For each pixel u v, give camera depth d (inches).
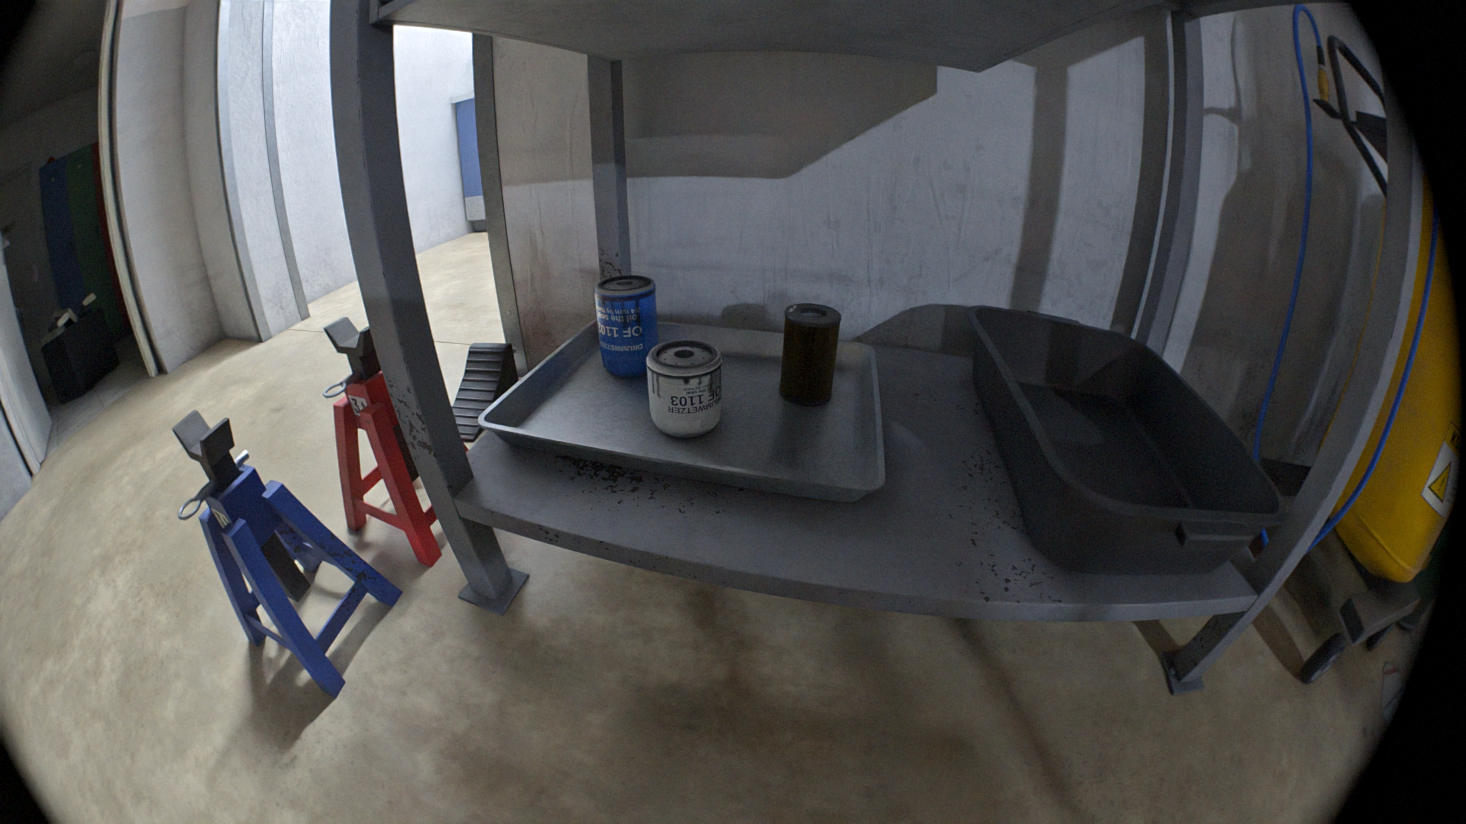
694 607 20.47
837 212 26.65
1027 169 21.45
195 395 39.46
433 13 9.45
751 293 30.86
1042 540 13.07
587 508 16.66
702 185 28.11
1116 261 21.72
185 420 12.01
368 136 10.34
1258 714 7.47
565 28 14.24
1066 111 18.67
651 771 13.78
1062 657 15.51
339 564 17.06
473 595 20.37
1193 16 9.32
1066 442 18.60
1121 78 15.88
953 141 22.28
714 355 19.00
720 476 17.03
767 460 18.63
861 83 22.25
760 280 30.24
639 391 23.45
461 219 105.00
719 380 19.15
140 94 26.01
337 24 8.31
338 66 9.06
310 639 14.33
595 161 25.95
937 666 16.67
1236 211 15.65
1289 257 14.15
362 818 10.08
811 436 19.93
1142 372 19.74
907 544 14.64
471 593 20.46
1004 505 15.74
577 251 32.73
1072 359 22.52
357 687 15.19
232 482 13.11
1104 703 12.77
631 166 28.61
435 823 10.81
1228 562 10.45
